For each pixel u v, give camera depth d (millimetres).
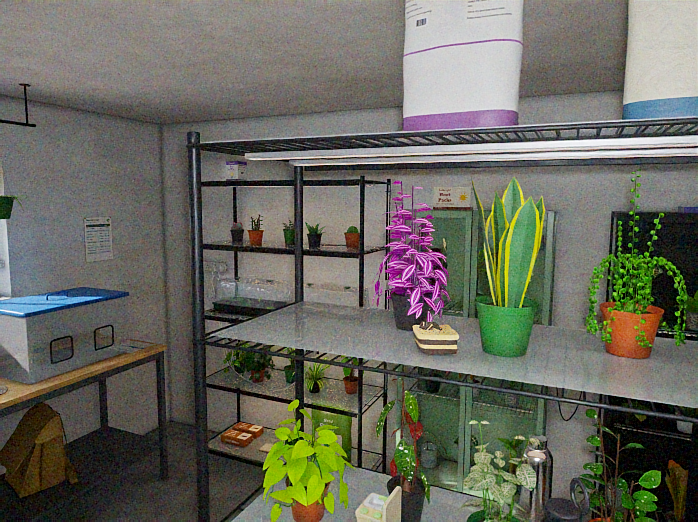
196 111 3268
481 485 940
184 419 4054
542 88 2530
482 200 2898
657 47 799
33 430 2690
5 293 2914
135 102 2977
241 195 3602
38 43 1854
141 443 3215
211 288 3802
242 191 3594
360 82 2430
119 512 2905
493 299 953
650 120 661
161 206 3904
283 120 3396
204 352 1044
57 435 2715
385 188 3139
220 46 1874
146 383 3861
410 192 3073
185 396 4024
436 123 955
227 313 3247
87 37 1780
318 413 3150
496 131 742
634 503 921
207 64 2126
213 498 3047
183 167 3799
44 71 2263
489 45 897
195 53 1966
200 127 3695
